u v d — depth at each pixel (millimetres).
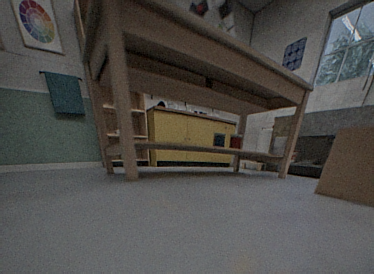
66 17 1815
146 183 1004
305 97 1483
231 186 1006
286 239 351
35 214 459
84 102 2332
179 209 509
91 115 2457
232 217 461
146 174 1562
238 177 1610
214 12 2518
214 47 931
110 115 2578
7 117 1995
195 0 2322
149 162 3010
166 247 298
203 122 2944
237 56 1022
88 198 637
